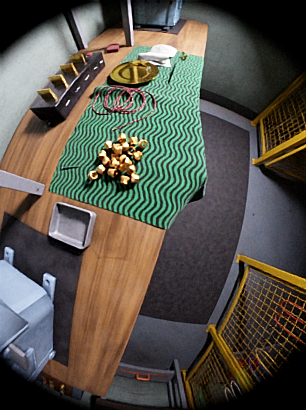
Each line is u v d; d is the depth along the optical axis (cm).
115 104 26.9
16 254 23.1
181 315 87.0
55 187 25.0
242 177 98.3
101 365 20.3
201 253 92.4
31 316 13.8
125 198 24.5
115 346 21.2
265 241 92.7
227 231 93.8
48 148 26.2
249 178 98.6
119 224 24.2
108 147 24.0
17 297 14.2
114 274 23.2
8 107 21.7
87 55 23.4
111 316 22.2
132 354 82.6
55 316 21.6
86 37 29.9
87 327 21.8
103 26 31.9
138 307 22.5
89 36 30.7
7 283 15.4
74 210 24.1
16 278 18.1
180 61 29.2
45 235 23.7
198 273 90.8
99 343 21.3
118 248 23.8
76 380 19.0
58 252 23.3
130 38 27.4
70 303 22.1
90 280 23.1
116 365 20.4
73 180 25.1
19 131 27.2
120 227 24.2
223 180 98.1
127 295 22.8
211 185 97.6
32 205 24.7
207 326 85.5
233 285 89.4
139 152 23.7
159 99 26.4
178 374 63.8
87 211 22.0
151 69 27.1
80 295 22.7
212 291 89.0
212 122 103.9
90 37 31.5
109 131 26.1
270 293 86.9
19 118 27.2
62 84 22.4
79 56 21.6
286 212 95.1
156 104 26.7
